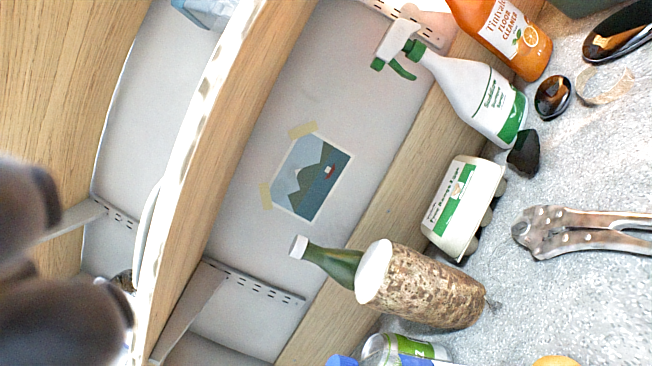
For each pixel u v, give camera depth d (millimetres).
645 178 217
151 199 274
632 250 198
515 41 388
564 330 230
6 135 269
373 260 381
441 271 357
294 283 588
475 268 415
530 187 370
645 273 194
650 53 256
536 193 354
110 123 480
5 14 228
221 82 197
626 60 272
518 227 356
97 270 559
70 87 327
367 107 508
